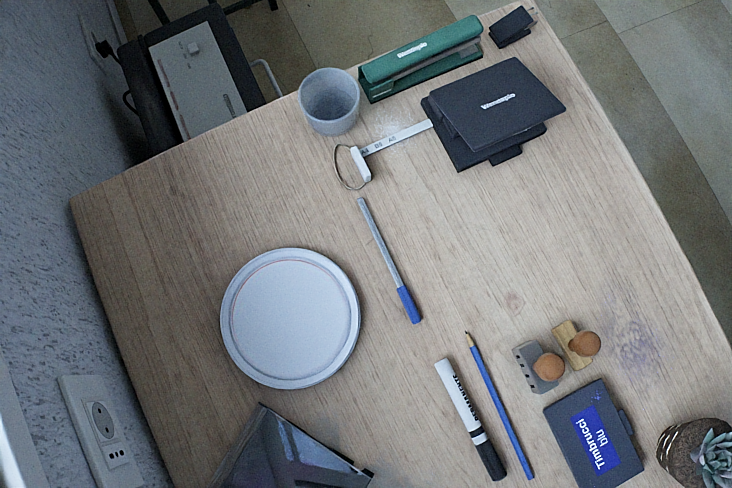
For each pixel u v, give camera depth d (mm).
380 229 648
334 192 657
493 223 649
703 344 617
